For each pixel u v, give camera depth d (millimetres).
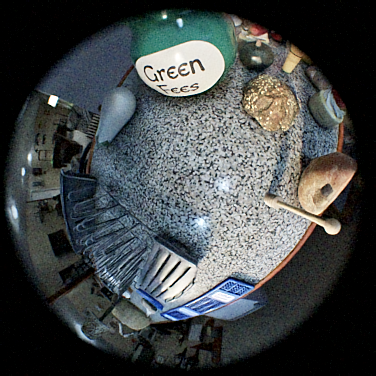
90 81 226
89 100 316
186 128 150
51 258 942
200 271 172
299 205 104
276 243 121
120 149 199
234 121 125
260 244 132
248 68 93
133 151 187
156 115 163
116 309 295
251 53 57
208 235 159
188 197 162
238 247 144
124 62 245
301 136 89
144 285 202
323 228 319
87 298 1691
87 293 1879
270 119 92
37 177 2088
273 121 92
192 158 153
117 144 202
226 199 144
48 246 1075
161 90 106
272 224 123
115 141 204
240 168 133
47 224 1451
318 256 261
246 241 139
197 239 166
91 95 300
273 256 123
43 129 1900
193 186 157
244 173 132
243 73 99
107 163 220
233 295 144
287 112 74
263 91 73
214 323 599
